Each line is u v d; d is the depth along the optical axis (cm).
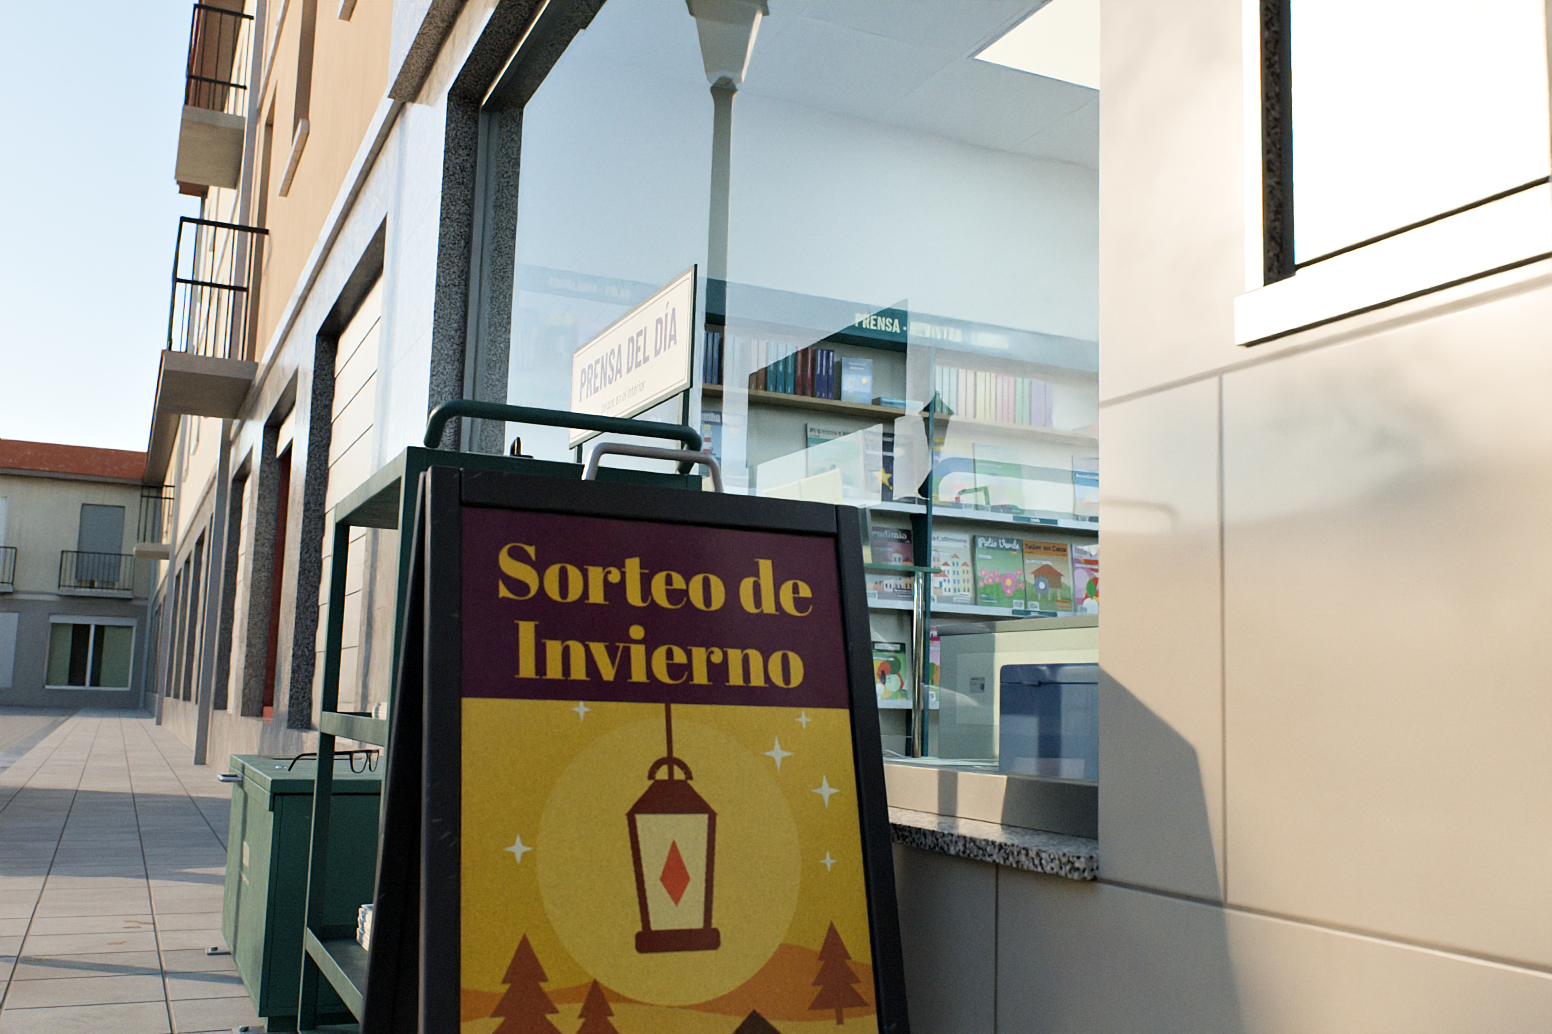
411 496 177.9
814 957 128.6
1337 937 94.9
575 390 250.2
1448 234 90.5
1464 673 87.6
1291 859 99.1
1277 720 101.4
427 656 122.9
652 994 121.4
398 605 175.8
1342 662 96.4
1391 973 90.7
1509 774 84.3
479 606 126.7
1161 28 119.6
